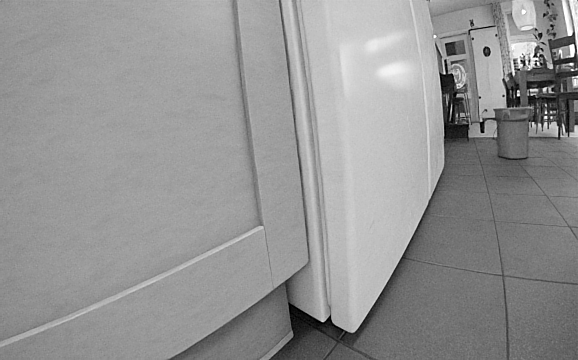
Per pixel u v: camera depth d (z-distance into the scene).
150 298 0.162
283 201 0.270
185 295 0.186
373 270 0.332
